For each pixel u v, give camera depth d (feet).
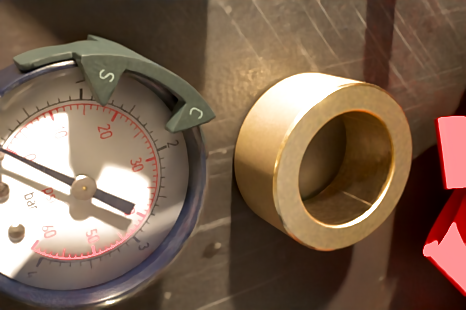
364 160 0.541
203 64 0.472
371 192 0.522
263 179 0.464
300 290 0.589
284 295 0.580
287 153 0.447
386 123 0.489
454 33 0.600
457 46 0.607
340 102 0.459
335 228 0.493
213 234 0.520
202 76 0.474
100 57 0.323
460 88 0.626
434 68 0.599
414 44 0.576
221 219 0.520
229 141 0.502
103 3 0.420
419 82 0.593
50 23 0.406
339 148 0.564
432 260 0.598
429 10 0.574
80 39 0.419
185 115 0.358
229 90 0.489
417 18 0.569
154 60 0.451
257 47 0.491
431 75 0.599
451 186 0.544
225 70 0.483
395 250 0.643
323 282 0.602
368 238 0.617
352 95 0.463
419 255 0.666
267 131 0.466
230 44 0.478
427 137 0.620
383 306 0.659
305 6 0.503
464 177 0.549
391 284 0.656
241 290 0.552
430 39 0.585
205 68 0.473
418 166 0.625
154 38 0.446
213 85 0.481
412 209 0.639
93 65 0.323
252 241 0.543
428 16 0.576
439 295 0.707
